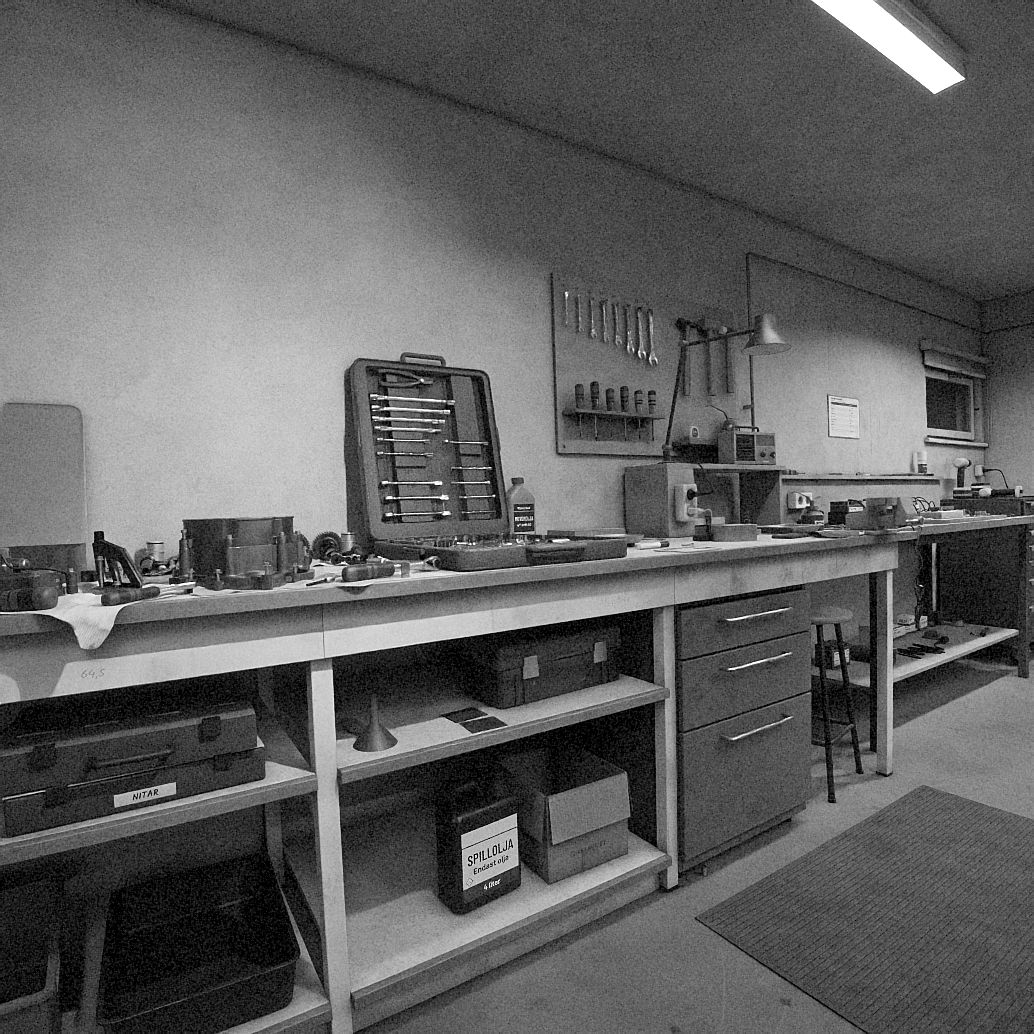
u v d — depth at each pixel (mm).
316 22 1647
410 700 1524
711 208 2700
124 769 953
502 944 1291
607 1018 1186
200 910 1372
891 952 1315
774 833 1853
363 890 1460
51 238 1436
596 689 1571
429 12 1631
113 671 917
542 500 2213
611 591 1447
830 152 2362
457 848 1350
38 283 1424
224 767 1037
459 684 1654
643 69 1885
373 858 1600
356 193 1844
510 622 1299
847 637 3290
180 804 986
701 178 2558
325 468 1800
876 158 2403
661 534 2237
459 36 1726
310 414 1776
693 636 1598
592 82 1942
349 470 1838
